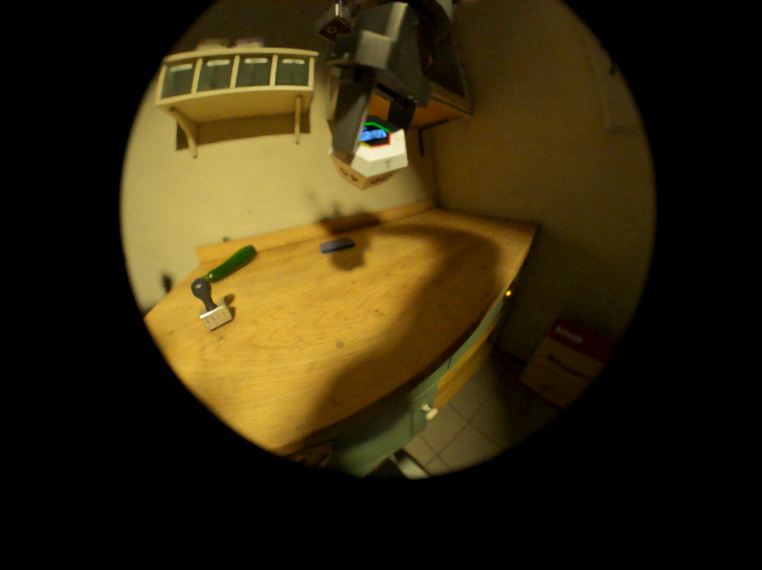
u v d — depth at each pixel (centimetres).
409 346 15.6
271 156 49.0
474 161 74.1
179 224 30.1
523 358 52.9
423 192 92.3
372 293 27.1
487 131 64.3
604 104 19.9
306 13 41.8
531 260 55.0
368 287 28.9
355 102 9.8
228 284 26.2
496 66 49.7
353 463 12.9
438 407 39.0
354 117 10.2
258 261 39.7
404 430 21.7
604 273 27.5
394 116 16.7
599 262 29.7
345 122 10.7
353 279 31.9
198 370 6.8
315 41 48.4
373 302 24.6
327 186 62.5
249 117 41.7
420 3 7.0
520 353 55.1
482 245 40.3
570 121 33.4
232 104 30.7
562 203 42.2
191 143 28.8
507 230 47.3
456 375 52.9
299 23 41.9
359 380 11.4
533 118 45.2
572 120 32.7
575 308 35.7
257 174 46.8
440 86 47.7
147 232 21.5
